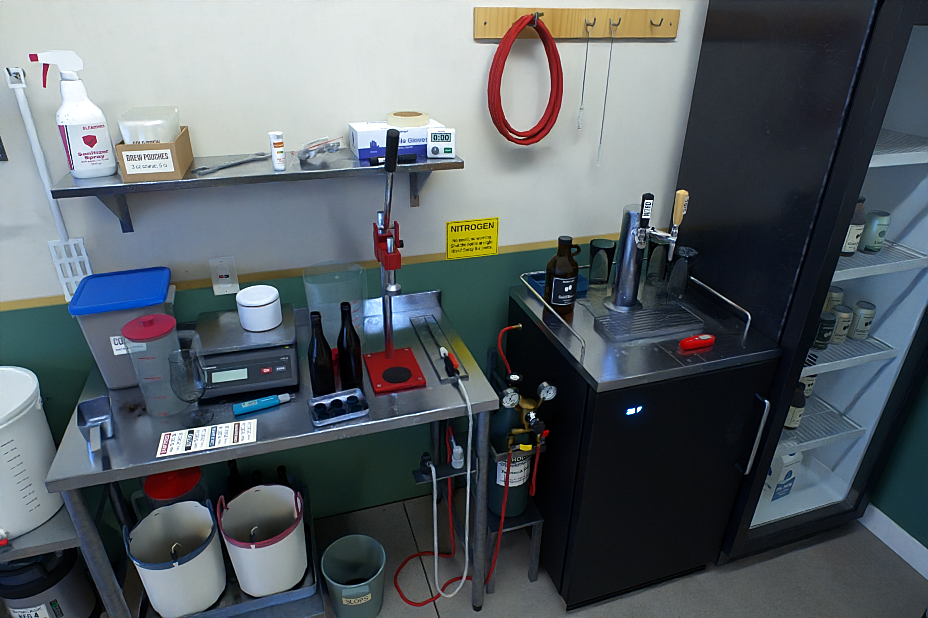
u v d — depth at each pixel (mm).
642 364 1544
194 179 1367
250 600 1725
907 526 2092
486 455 1616
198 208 1625
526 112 1789
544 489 1904
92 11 1359
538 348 1799
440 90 1682
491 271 2001
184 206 1611
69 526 1589
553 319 1760
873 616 1911
